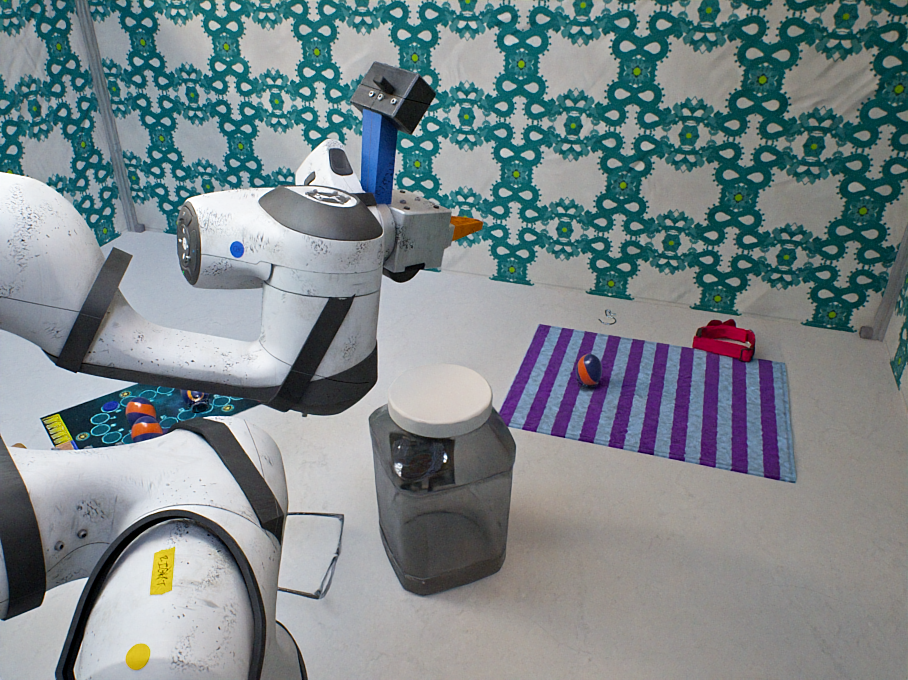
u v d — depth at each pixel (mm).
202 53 1581
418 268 755
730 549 956
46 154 1593
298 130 1598
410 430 801
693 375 1296
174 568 435
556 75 1371
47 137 1588
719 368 1314
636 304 1529
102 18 1616
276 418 1200
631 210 1451
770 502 1030
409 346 1390
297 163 1639
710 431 1160
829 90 1240
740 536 976
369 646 835
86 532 487
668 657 821
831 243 1360
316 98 1548
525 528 990
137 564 441
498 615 870
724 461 1099
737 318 1478
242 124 1635
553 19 1325
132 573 436
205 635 411
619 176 1425
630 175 1418
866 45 1191
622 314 1493
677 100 1325
